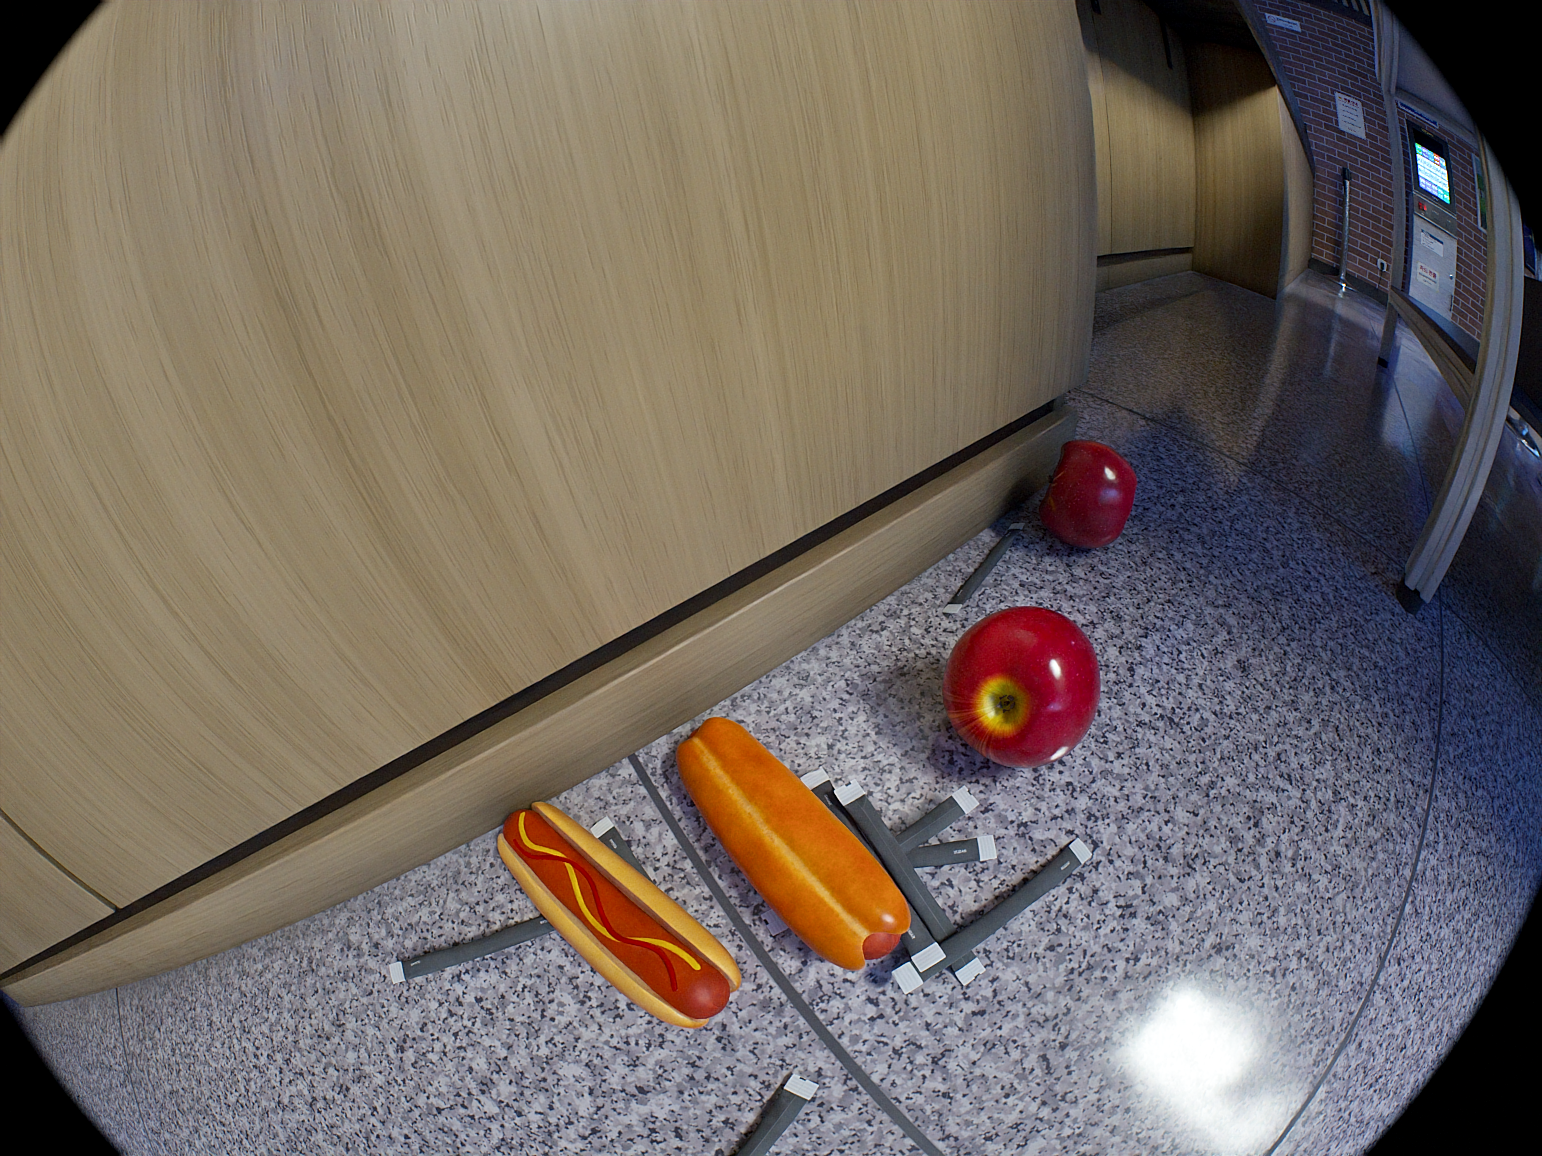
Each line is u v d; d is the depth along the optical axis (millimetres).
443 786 225
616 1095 146
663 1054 162
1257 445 405
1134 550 334
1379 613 214
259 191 79
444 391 147
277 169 79
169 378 87
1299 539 296
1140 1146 73
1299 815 157
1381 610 214
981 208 220
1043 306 285
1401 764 133
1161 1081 96
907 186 193
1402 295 321
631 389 182
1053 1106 109
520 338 152
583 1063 159
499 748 234
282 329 106
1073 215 259
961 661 228
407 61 82
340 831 201
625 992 164
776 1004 176
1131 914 165
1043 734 196
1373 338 735
